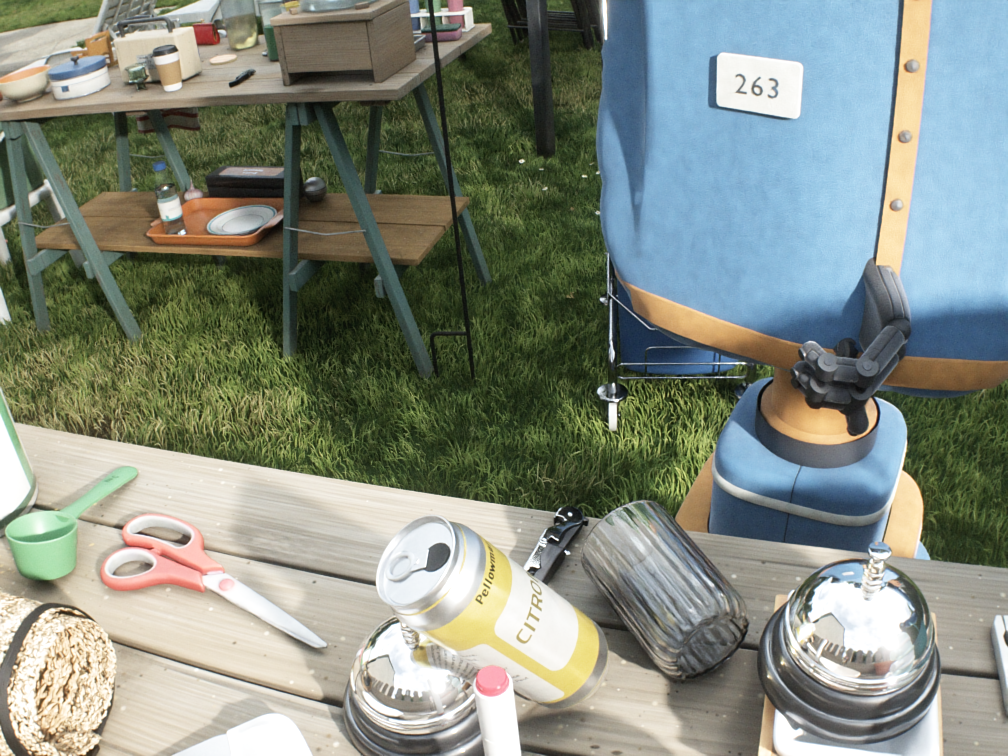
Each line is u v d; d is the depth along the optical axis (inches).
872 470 32.66
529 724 19.55
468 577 16.42
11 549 23.63
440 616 16.35
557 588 23.04
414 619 16.54
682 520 37.87
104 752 19.45
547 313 99.48
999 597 20.92
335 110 171.87
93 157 163.44
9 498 26.14
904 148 22.61
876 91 22.26
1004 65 20.27
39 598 23.89
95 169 161.34
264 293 108.63
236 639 22.31
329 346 97.64
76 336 104.90
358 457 79.79
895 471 32.78
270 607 22.70
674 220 27.90
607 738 19.04
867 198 23.76
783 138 24.24
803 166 24.23
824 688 16.08
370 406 87.33
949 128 21.92
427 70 76.92
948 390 25.67
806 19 22.21
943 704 18.55
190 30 82.39
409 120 163.45
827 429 32.70
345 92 72.95
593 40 199.53
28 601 19.23
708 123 25.54
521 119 153.40
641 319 76.58
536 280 106.26
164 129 108.07
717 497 35.47
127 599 23.72
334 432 83.01
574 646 18.41
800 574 22.53
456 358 93.28
